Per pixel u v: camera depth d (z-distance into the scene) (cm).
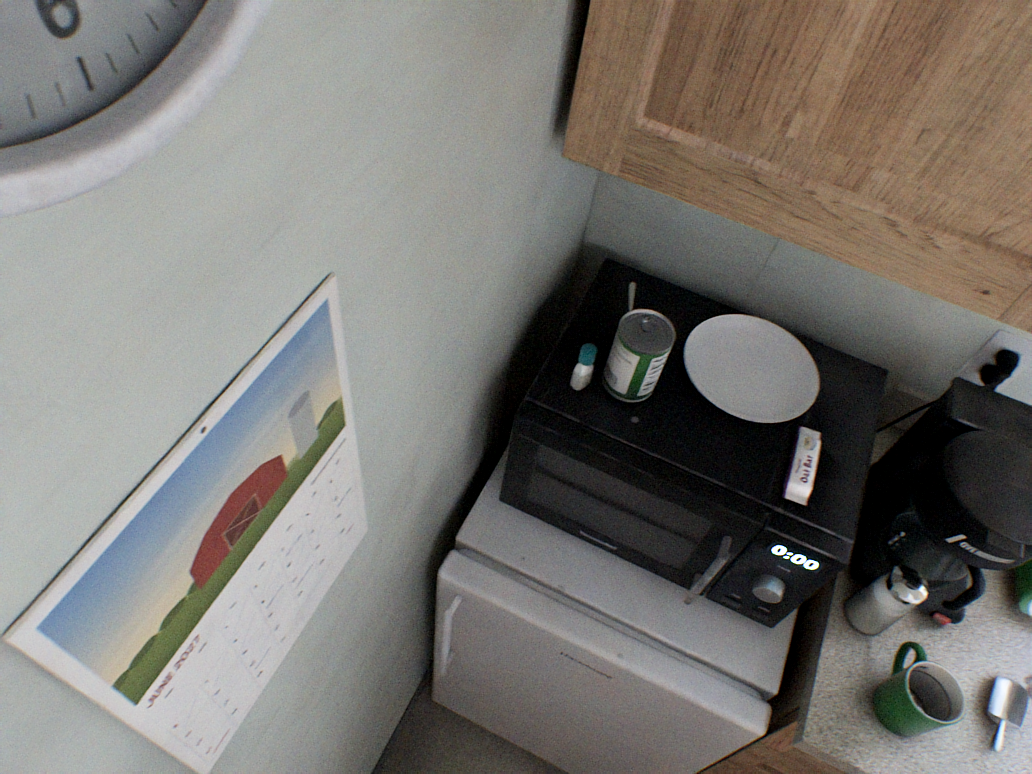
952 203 71.2
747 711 107.7
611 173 85.4
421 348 76.0
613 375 102.1
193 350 40.1
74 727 44.4
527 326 121.6
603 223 131.3
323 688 95.4
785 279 123.0
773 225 81.1
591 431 101.0
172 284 36.3
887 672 106.5
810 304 124.4
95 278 31.5
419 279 67.4
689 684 109.2
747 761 126.3
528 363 136.5
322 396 56.9
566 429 100.8
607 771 157.1
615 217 129.2
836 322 124.7
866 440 104.5
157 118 25.2
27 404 30.9
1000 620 113.0
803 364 109.8
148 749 55.0
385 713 149.4
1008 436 100.2
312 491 62.9
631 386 101.4
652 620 114.0
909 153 69.4
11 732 39.0
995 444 98.9
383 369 68.3
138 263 33.5
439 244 68.4
